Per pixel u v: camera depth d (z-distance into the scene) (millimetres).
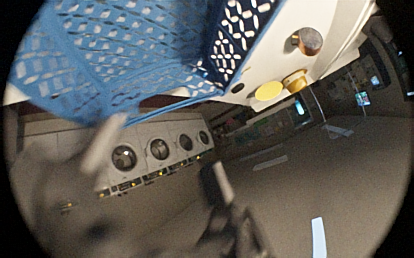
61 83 58
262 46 292
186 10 125
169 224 2049
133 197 1915
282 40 274
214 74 236
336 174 1109
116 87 192
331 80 2525
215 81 237
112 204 1488
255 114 6524
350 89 1899
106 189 1337
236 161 6507
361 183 515
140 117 191
